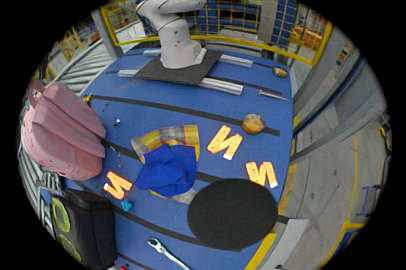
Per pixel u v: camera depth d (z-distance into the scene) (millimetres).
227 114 452
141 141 421
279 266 299
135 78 561
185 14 713
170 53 448
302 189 998
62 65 2047
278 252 350
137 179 371
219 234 98
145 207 342
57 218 149
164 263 259
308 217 874
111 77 593
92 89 570
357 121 280
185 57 476
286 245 361
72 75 1023
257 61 585
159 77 496
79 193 254
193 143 414
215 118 447
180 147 388
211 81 484
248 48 1608
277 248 361
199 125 439
